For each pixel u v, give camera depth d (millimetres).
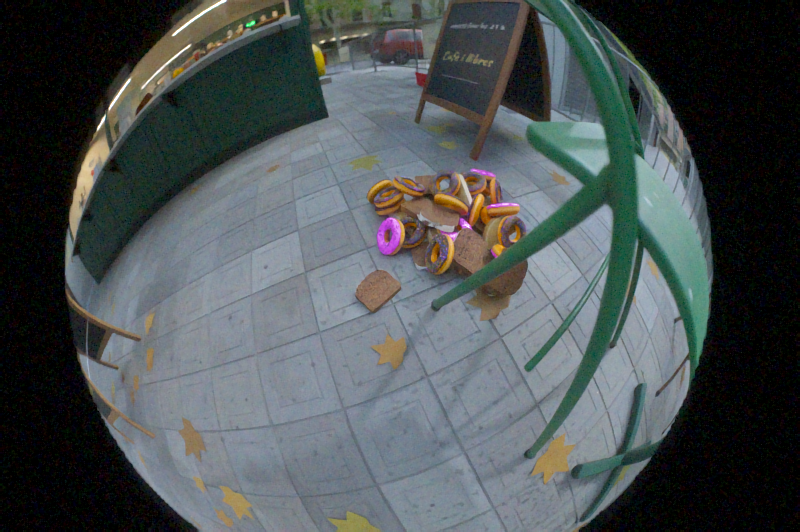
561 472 229
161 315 587
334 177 926
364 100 1798
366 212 762
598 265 541
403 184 619
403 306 550
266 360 489
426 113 1375
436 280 582
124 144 524
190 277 686
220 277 664
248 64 870
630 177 57
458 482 293
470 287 329
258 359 491
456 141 1050
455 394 417
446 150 988
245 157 1327
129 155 658
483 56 614
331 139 1206
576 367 390
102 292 803
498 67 584
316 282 614
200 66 573
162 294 652
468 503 251
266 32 648
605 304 103
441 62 852
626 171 57
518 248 202
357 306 561
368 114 1454
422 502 270
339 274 622
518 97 897
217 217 897
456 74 805
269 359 491
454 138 1076
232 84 936
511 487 252
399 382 445
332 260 653
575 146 117
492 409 382
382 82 2538
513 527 157
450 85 874
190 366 469
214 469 275
